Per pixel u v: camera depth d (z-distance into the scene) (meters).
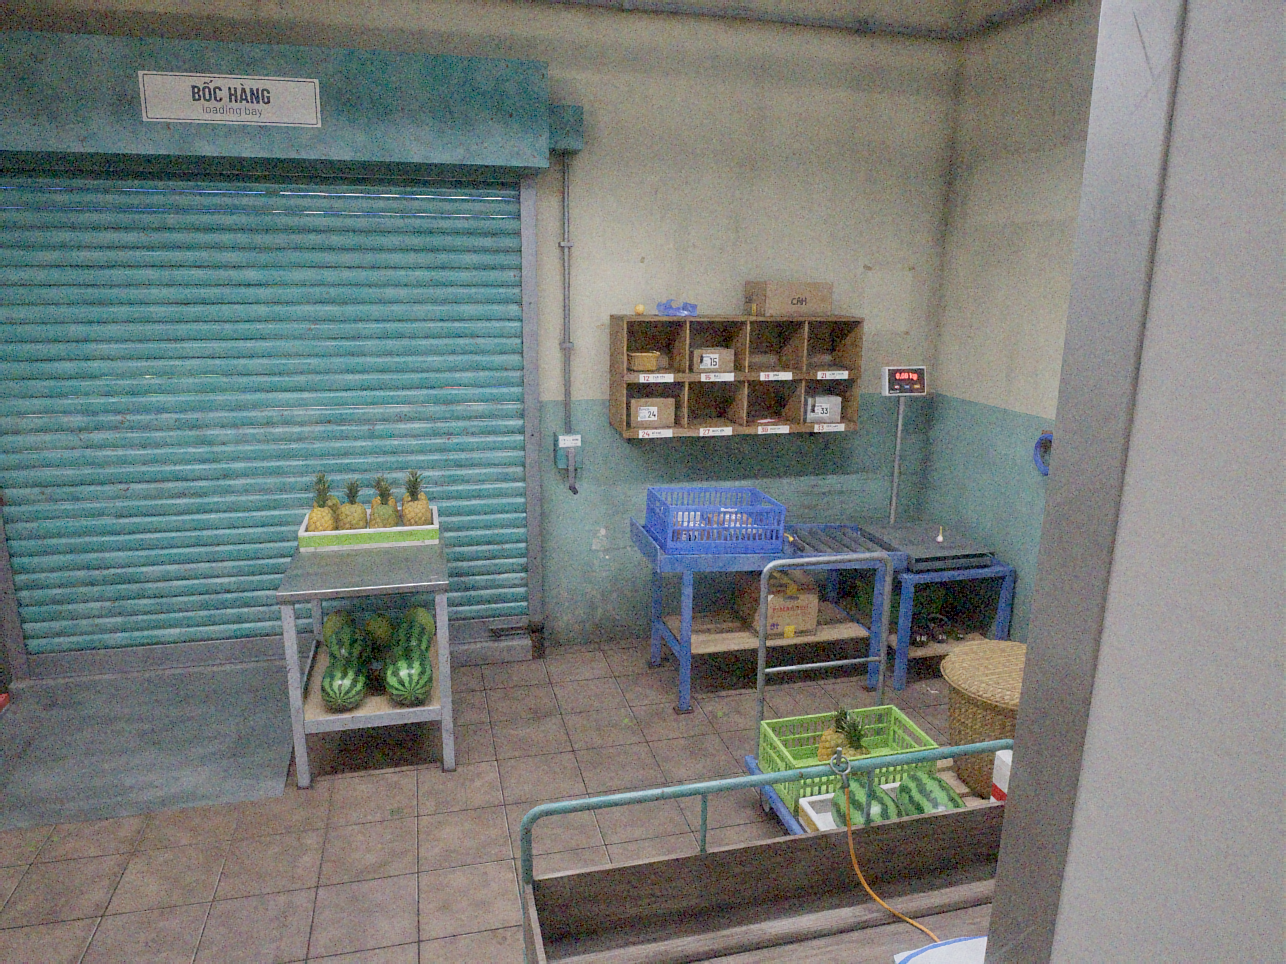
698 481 4.337
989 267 4.023
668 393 4.165
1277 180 0.318
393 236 3.674
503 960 2.334
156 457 3.639
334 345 3.714
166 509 3.697
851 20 3.994
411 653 3.272
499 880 2.649
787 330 4.167
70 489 3.586
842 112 4.085
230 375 3.653
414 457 3.913
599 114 3.816
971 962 1.329
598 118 3.819
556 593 4.287
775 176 4.076
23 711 3.459
